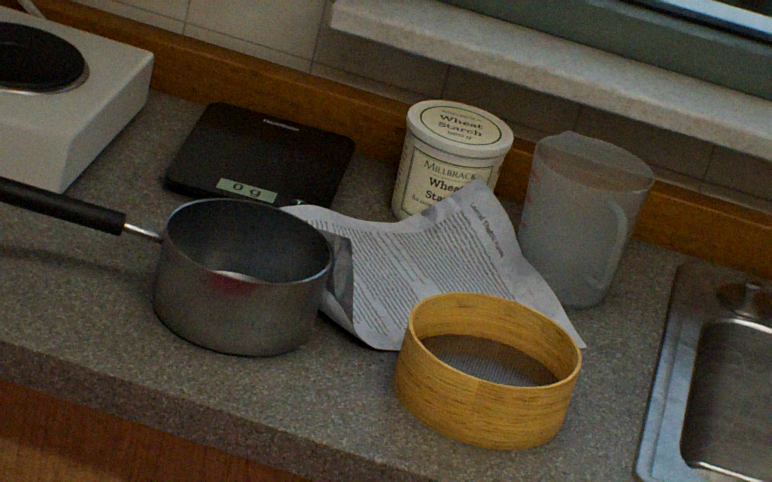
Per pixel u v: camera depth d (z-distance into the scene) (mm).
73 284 1852
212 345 1800
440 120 2094
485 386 1739
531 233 2160
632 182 2188
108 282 1869
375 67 2228
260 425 1722
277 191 2070
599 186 2191
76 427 1814
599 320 2023
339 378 1814
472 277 2040
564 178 2196
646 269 2147
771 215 2196
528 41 2145
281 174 2107
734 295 2118
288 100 2230
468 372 1833
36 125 1949
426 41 2107
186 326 1802
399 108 2220
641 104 2084
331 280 1870
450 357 1851
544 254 2123
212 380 1763
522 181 2208
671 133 2184
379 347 1872
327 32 2223
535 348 1881
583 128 2204
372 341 1880
